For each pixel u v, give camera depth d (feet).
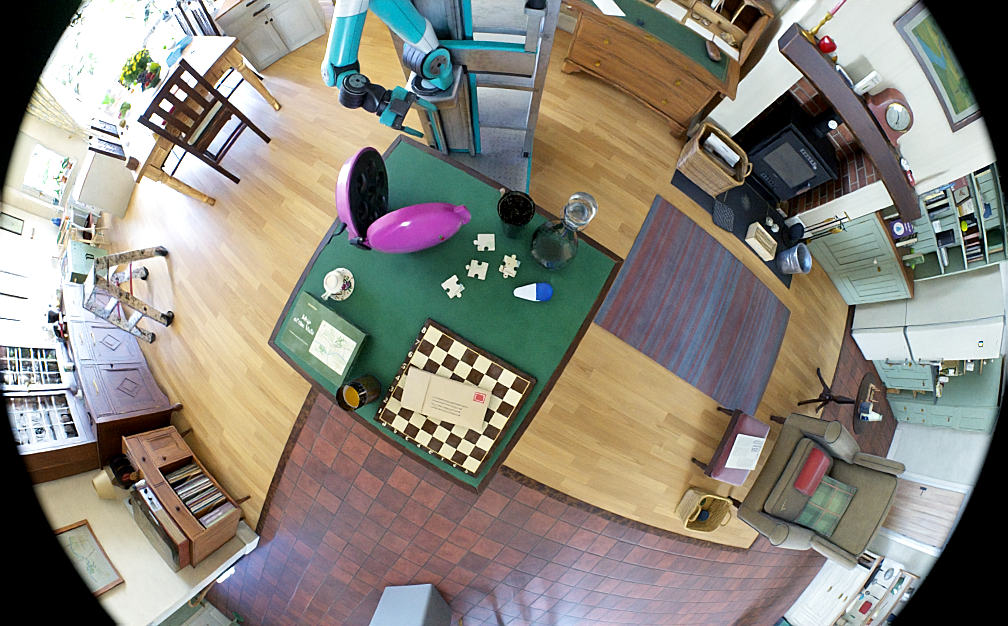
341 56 1.462
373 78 5.410
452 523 4.403
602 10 2.921
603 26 3.940
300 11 4.483
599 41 4.311
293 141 5.180
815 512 2.701
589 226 5.104
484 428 2.365
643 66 4.312
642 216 5.167
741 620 3.778
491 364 2.431
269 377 4.594
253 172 5.076
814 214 4.387
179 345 4.527
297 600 3.792
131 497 1.712
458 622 4.011
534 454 4.619
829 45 1.405
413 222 1.855
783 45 2.020
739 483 3.761
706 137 4.716
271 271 4.835
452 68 2.518
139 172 2.475
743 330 4.961
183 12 2.335
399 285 2.529
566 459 4.619
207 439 4.298
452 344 2.440
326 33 5.655
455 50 2.340
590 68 5.087
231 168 5.083
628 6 2.985
